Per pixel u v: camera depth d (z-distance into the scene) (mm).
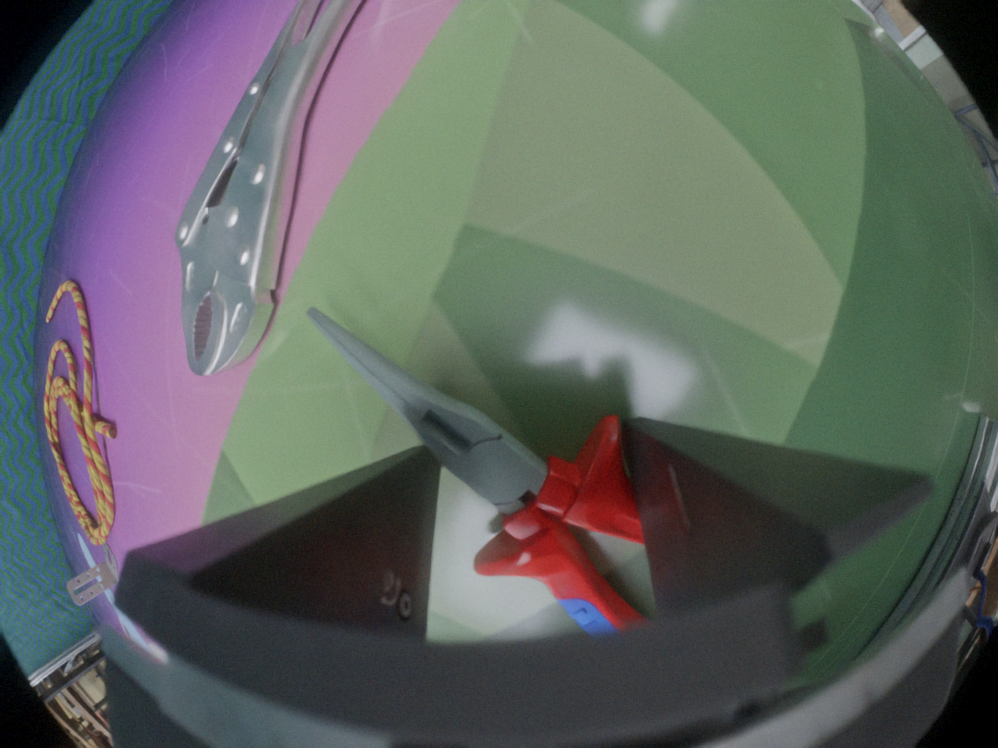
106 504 180
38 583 190
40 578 204
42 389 225
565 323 122
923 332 93
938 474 96
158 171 144
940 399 93
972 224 62
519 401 127
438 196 123
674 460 64
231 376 146
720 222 109
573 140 114
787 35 84
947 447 93
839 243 100
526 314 124
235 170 117
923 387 96
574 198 117
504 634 140
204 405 151
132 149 149
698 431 75
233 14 124
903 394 100
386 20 115
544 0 104
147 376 159
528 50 110
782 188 103
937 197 75
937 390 93
